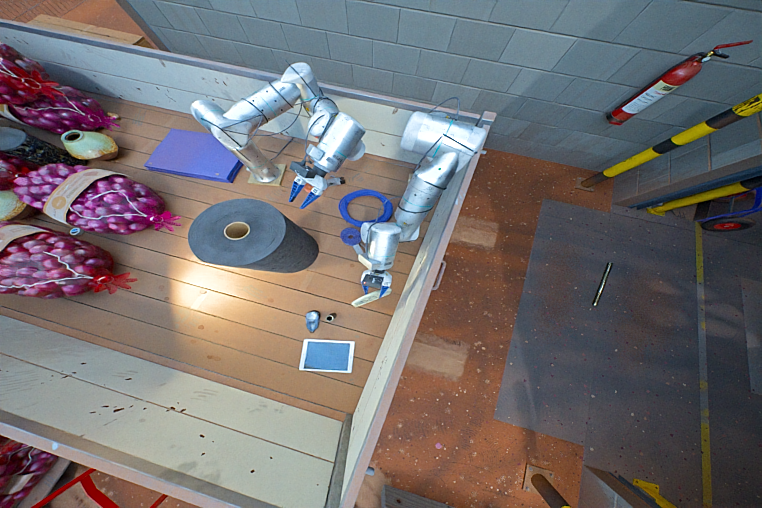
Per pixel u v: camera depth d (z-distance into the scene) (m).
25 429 0.488
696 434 1.454
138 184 0.968
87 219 0.858
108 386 0.676
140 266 0.979
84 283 0.839
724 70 1.190
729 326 1.675
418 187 0.522
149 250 1.003
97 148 1.051
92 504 1.310
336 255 1.005
